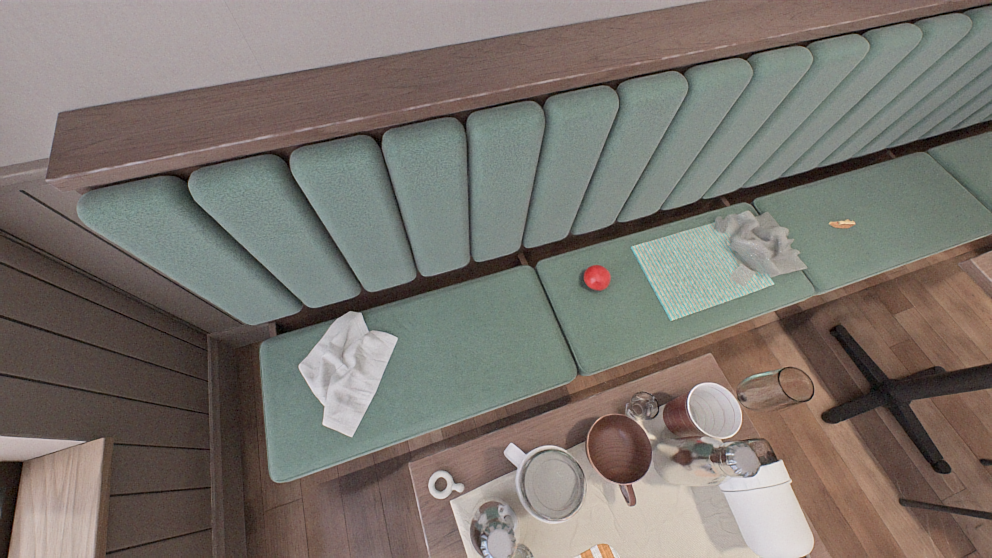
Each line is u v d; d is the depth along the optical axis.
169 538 0.981
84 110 0.631
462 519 0.658
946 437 1.480
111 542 0.830
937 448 1.461
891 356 1.615
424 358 1.068
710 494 0.690
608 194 1.046
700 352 1.588
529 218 1.049
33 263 0.835
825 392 1.537
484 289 1.167
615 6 0.792
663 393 0.767
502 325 1.119
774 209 1.348
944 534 1.337
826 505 1.361
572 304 1.158
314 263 0.880
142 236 0.652
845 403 1.490
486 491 0.678
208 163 0.652
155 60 0.613
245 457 1.351
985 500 1.389
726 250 1.260
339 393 1.003
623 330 1.128
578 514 0.668
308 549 1.243
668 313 1.153
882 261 1.272
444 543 0.643
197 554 1.054
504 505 0.555
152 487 0.973
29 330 0.788
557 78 0.715
